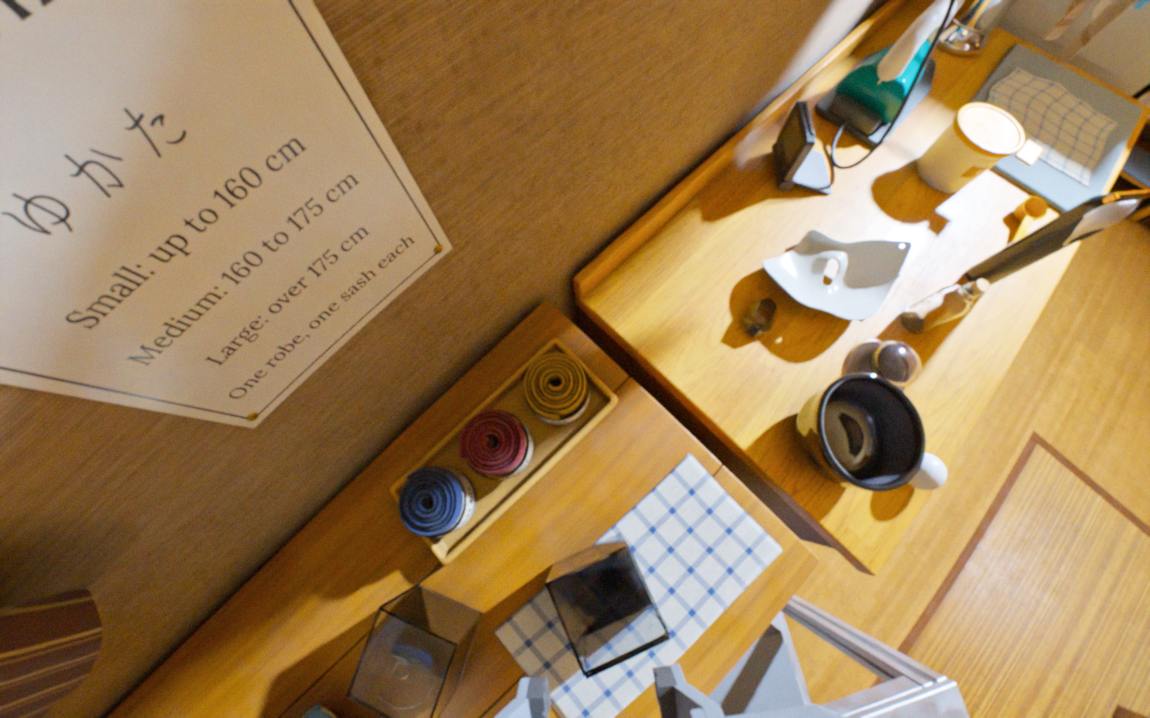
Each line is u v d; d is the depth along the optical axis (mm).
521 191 293
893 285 474
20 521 165
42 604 161
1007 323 445
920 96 557
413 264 261
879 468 375
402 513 326
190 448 220
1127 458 1096
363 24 140
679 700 163
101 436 171
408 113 182
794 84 538
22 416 139
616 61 260
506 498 380
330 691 340
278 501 338
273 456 289
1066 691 927
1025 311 447
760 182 538
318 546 384
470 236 288
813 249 489
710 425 453
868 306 434
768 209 523
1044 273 461
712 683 320
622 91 290
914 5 647
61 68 91
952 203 505
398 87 169
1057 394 1183
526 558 367
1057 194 487
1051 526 1062
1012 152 428
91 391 153
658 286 499
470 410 417
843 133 557
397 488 375
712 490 370
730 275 496
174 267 148
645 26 254
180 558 282
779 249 502
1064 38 579
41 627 154
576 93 257
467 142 222
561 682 328
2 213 100
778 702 808
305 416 287
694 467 378
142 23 97
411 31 155
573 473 389
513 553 369
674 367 464
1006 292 457
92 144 106
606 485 382
